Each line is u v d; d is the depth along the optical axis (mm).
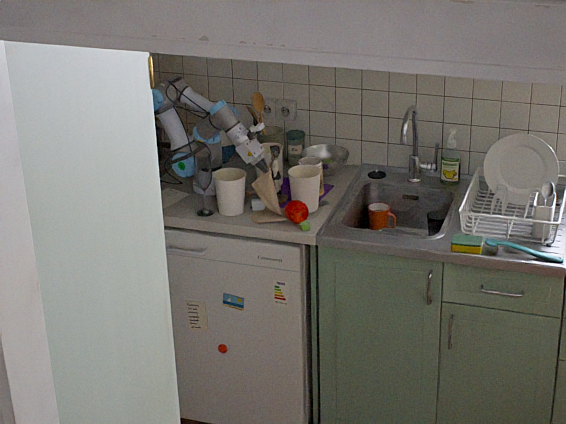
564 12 1004
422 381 3589
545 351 3391
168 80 3632
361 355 3622
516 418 3534
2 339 1437
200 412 3937
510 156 3575
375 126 3873
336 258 3488
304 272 3595
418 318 3488
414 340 3529
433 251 3342
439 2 1038
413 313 3485
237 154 4080
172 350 2152
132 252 1914
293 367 3712
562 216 3549
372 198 3852
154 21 1144
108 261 1826
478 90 3692
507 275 3319
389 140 3879
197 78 4018
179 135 3599
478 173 3824
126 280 1903
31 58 1518
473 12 1031
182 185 3832
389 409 3682
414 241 3412
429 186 3784
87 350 1790
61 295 1682
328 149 3950
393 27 1063
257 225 3528
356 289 3515
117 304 1879
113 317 1870
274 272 3567
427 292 3395
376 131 3880
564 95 3605
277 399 3796
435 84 3732
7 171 1401
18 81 1492
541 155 3534
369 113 3858
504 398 3515
